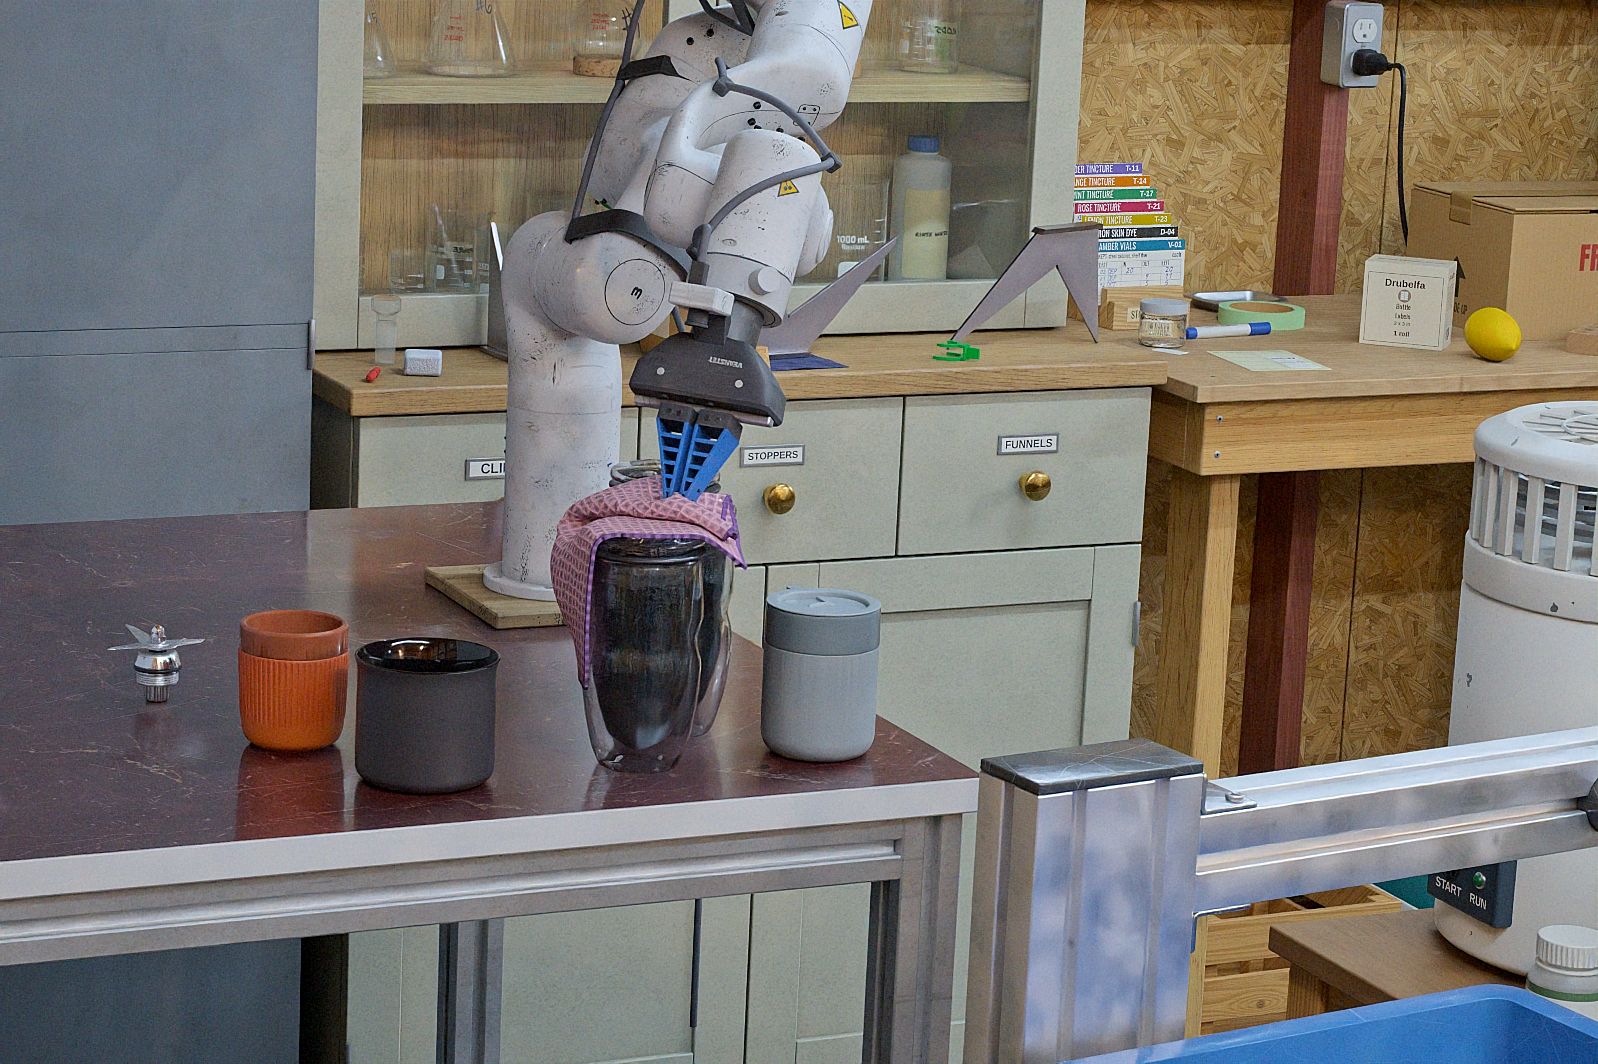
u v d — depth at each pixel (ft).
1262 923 14.999
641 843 8.893
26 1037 12.905
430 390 12.869
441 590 10.759
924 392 13.656
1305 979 8.636
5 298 12.343
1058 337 14.438
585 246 10.229
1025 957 4.921
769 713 9.261
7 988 12.840
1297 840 5.151
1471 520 8.412
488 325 13.570
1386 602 17.059
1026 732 14.198
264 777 8.922
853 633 9.171
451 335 13.564
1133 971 5.013
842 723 9.210
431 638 9.062
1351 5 15.796
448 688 8.772
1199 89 16.105
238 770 8.969
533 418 10.510
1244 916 16.134
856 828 9.126
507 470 10.623
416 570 11.027
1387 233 16.649
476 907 8.750
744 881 9.029
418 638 9.058
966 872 14.218
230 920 8.505
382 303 13.431
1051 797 4.880
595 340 10.326
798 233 9.286
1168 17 15.970
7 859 8.233
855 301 14.203
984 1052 5.014
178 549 11.148
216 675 9.793
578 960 13.619
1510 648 8.235
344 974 13.260
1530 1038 5.226
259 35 12.510
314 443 13.252
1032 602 14.065
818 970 14.041
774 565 13.596
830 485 13.613
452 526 11.611
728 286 9.181
